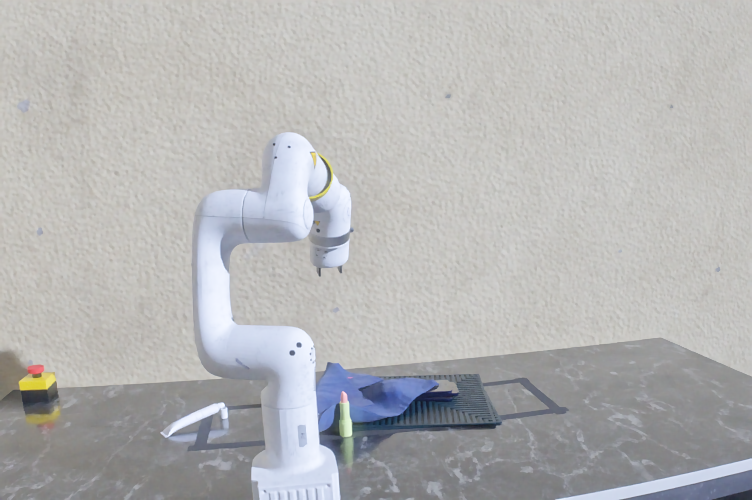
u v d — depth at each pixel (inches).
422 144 62.33
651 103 66.14
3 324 57.41
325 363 63.79
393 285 63.88
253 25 57.78
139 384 57.46
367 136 61.26
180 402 52.63
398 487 37.21
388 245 63.19
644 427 43.85
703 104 67.34
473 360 62.58
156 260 59.35
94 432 45.86
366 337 64.16
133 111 56.96
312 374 33.79
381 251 63.16
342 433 45.02
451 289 65.03
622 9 64.01
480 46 61.92
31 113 55.18
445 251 64.33
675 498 36.92
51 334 58.44
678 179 68.03
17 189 55.93
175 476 38.89
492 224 64.81
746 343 73.09
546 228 65.95
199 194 59.21
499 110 63.22
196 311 33.41
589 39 63.83
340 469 39.85
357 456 41.73
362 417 46.00
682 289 70.13
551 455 40.50
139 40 56.08
